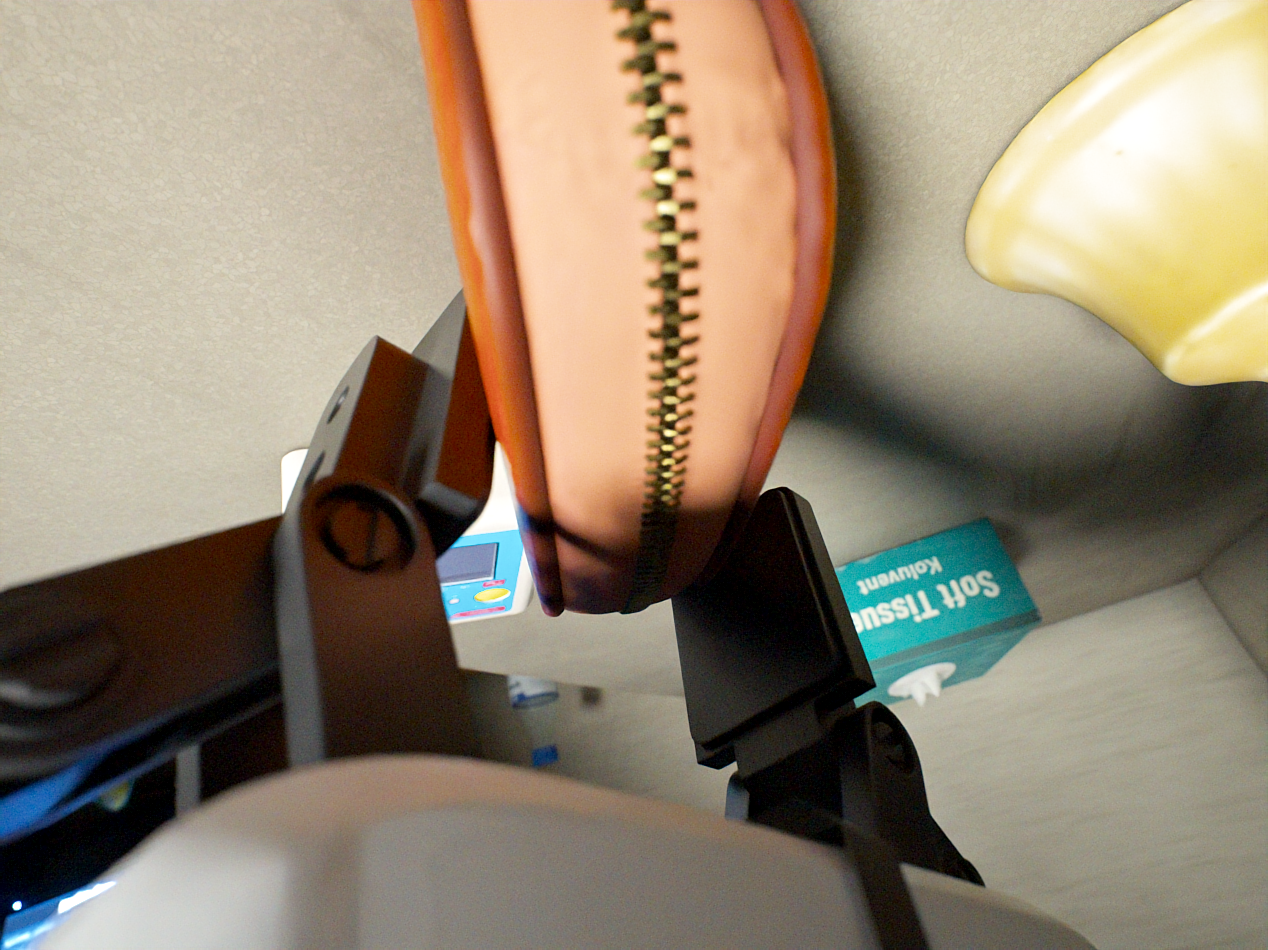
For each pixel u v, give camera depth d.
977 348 0.229
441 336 0.091
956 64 0.133
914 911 0.052
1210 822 0.744
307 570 0.053
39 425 0.156
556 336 0.056
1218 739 0.764
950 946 0.054
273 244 0.131
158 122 0.107
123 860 1.150
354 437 0.073
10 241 0.118
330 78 0.108
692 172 0.051
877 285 0.187
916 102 0.139
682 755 1.010
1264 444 0.406
